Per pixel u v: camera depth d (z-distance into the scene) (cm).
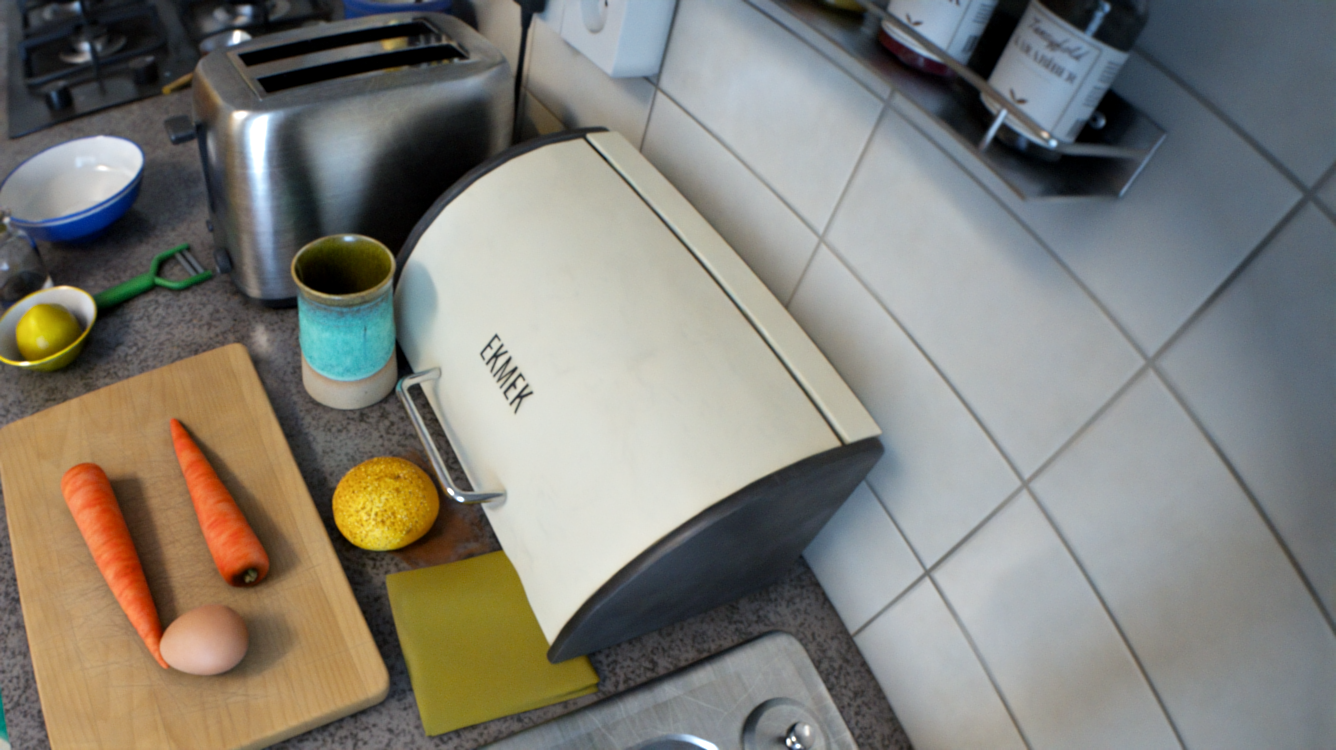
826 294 42.1
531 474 47.0
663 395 40.9
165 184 72.7
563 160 48.6
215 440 54.8
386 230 59.3
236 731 45.6
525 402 46.8
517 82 56.3
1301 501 18.8
